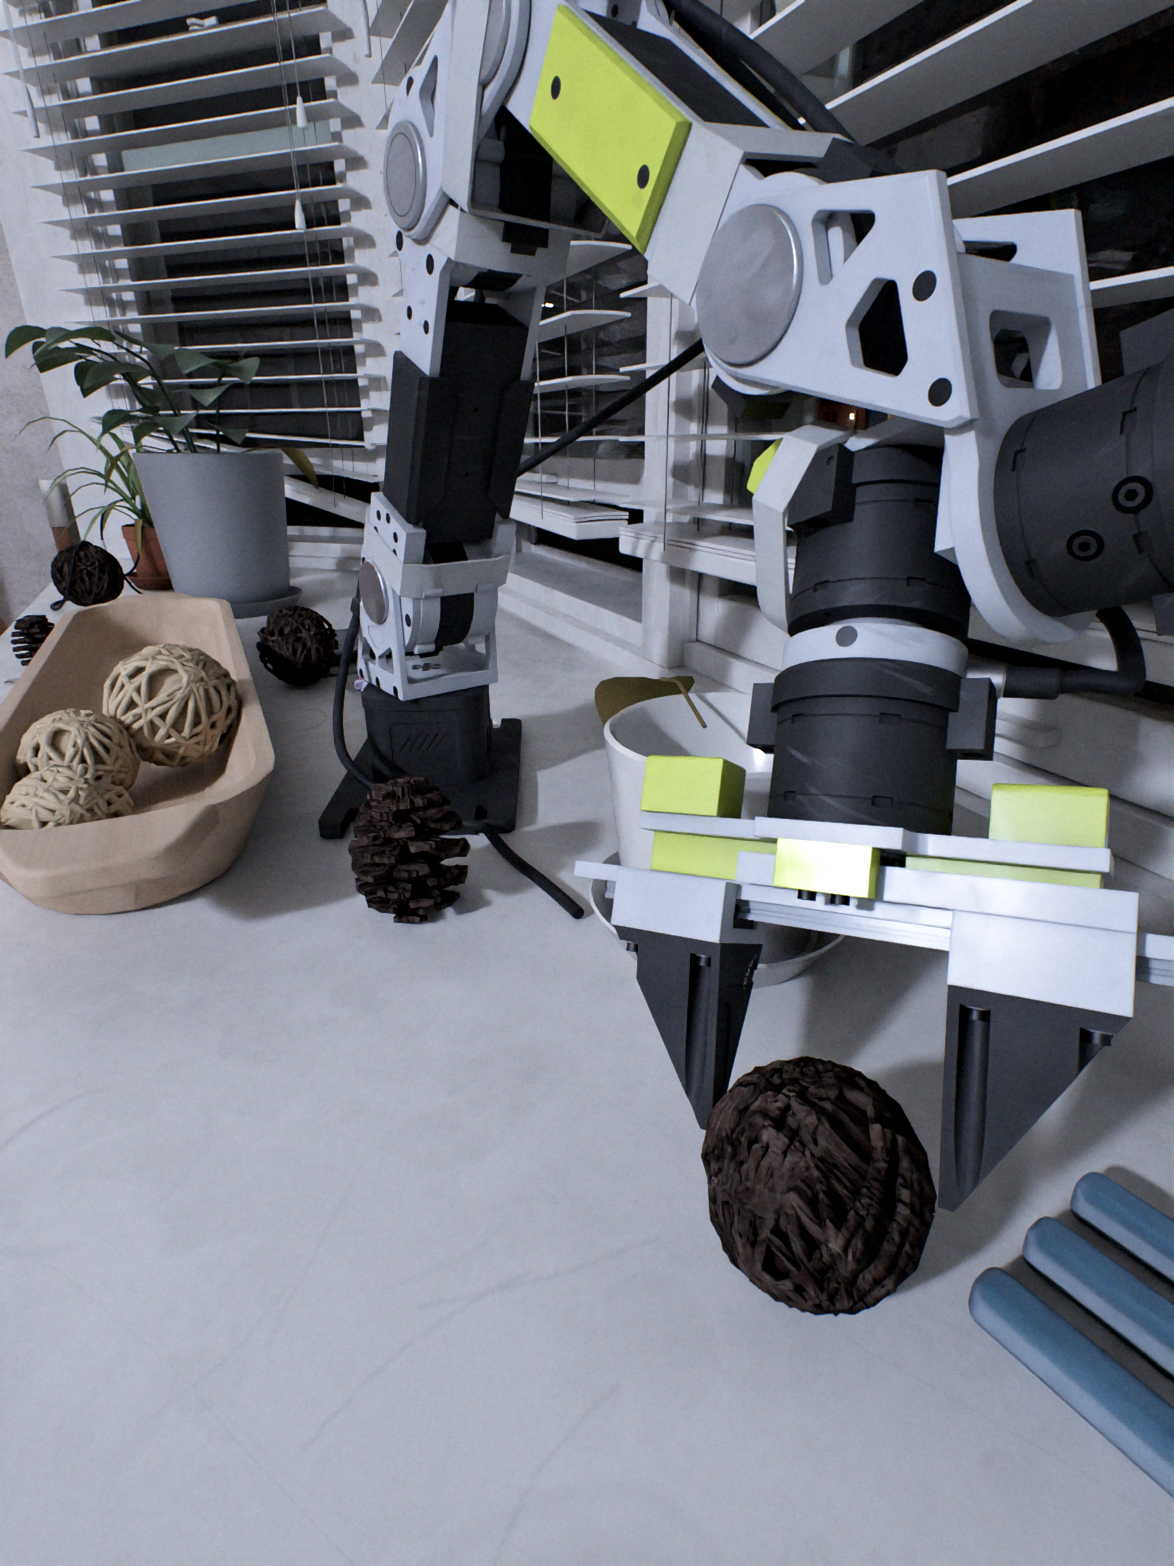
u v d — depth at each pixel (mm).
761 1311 241
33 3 1450
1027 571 215
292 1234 266
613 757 372
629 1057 339
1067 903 211
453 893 441
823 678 249
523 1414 216
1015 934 217
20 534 2051
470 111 334
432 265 401
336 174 1409
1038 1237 247
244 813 458
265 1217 271
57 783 435
